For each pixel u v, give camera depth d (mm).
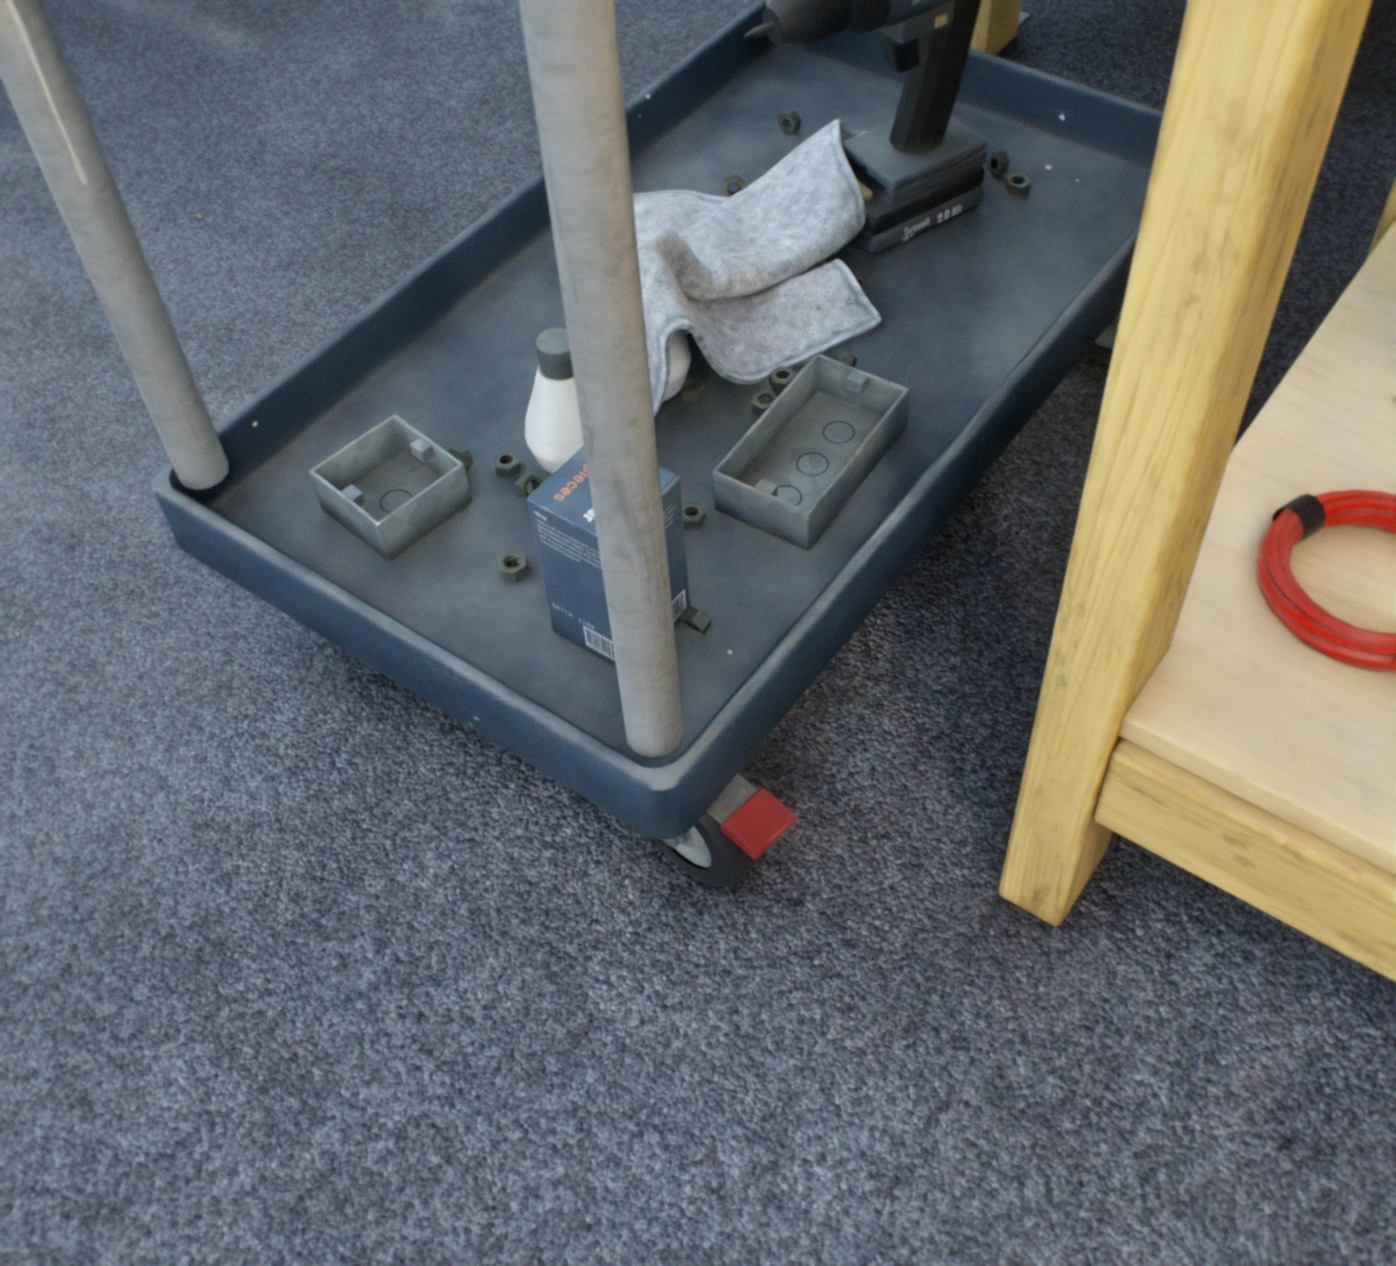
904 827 1010
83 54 1652
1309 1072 895
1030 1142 876
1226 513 880
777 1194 863
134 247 835
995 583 1137
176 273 1408
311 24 1672
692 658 924
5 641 1140
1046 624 1111
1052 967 943
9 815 1043
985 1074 902
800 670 892
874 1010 930
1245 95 516
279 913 988
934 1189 862
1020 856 926
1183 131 538
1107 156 1223
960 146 1141
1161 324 600
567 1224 858
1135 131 1198
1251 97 515
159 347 879
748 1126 888
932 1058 910
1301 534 852
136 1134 900
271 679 1108
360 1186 875
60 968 969
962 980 940
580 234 559
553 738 844
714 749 834
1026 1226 847
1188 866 829
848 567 903
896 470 1016
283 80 1604
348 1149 889
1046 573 1142
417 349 1111
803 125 1268
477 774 1049
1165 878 979
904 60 1077
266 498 1022
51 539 1203
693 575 965
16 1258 858
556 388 958
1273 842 772
